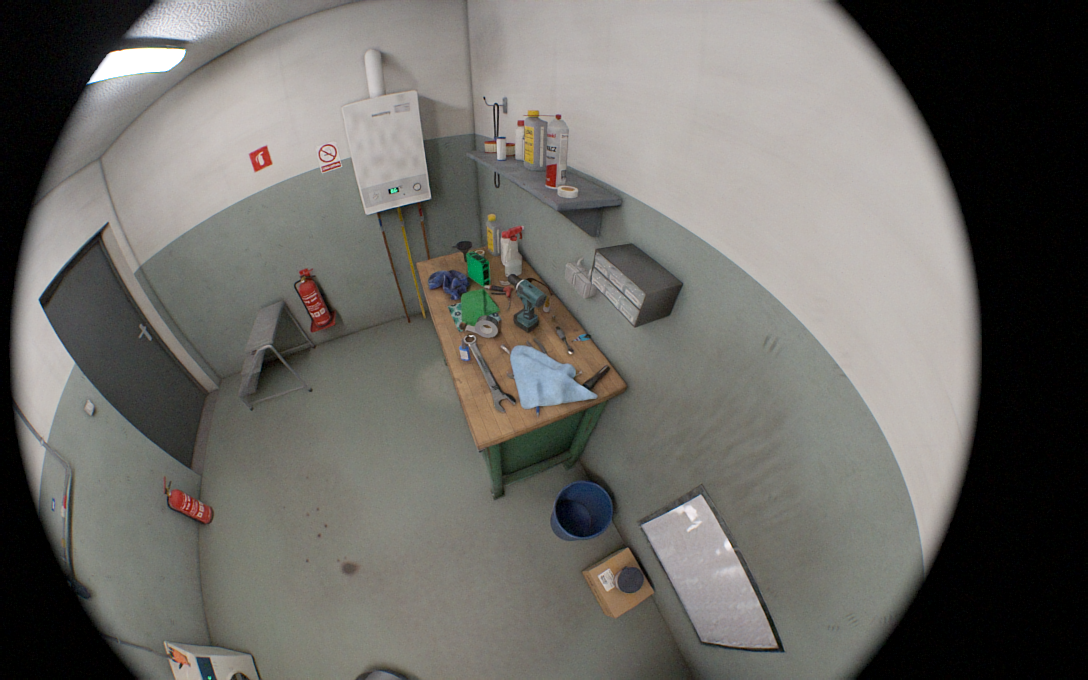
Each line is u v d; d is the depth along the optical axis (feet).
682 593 2.843
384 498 5.208
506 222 5.770
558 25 1.980
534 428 3.196
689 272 2.100
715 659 1.809
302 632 3.066
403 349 7.919
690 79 1.229
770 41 0.475
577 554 4.398
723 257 1.721
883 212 0.412
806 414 1.247
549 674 2.869
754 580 1.576
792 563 1.185
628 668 2.718
